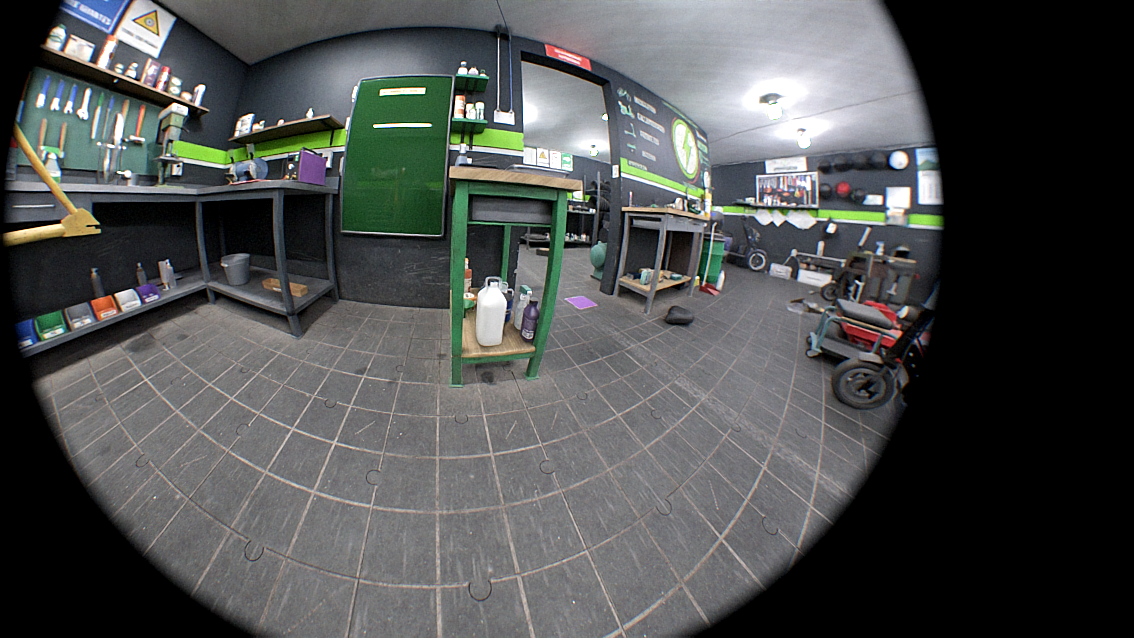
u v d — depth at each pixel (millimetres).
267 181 606
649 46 851
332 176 1174
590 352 817
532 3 823
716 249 1346
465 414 505
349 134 1132
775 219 1082
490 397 592
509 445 372
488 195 619
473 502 189
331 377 549
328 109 1108
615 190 1524
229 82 721
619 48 1025
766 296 662
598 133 3009
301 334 740
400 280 1304
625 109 1391
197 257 711
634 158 1445
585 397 531
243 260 780
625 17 690
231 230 1048
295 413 321
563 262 2845
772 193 1123
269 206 1110
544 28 1061
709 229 1780
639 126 1428
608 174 4649
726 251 1991
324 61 1035
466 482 248
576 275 2192
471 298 983
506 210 663
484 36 1182
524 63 1594
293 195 1139
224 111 794
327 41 1002
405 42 1115
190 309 433
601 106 2111
